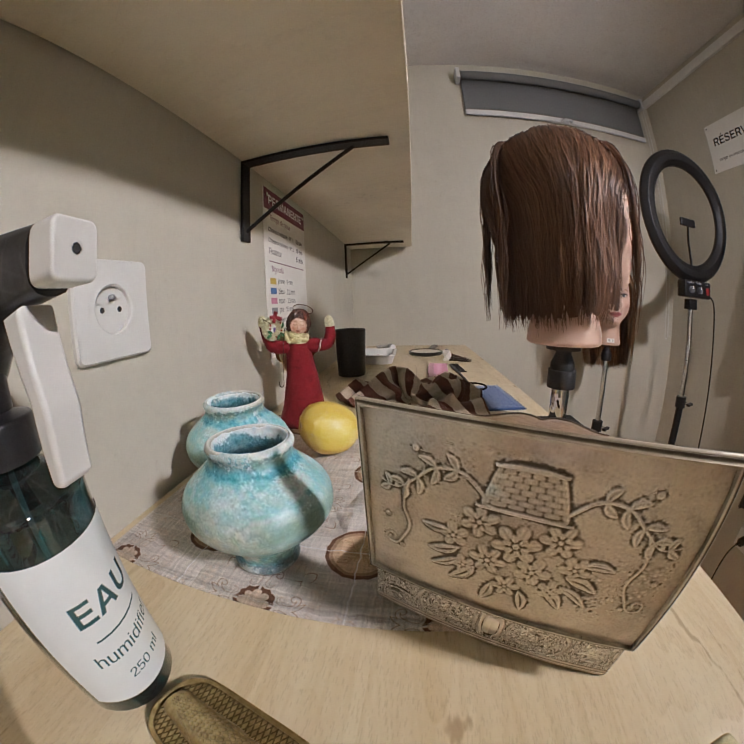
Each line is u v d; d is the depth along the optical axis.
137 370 0.246
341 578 0.175
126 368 0.232
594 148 0.228
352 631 0.136
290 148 0.373
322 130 0.331
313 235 0.754
